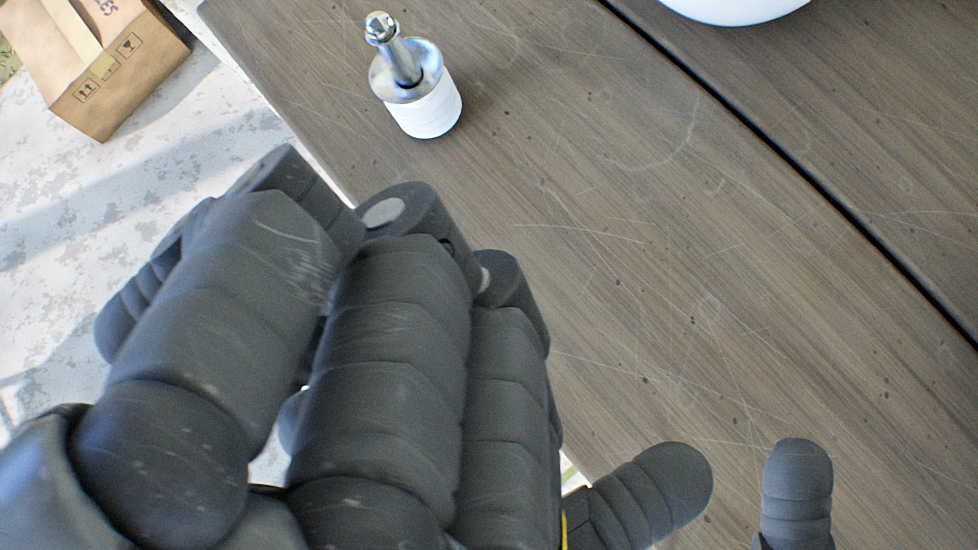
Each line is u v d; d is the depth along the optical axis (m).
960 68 0.219
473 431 0.084
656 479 0.118
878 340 0.202
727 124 0.231
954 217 0.207
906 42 0.225
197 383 0.052
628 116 0.239
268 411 0.057
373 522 0.056
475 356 0.094
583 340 0.222
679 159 0.231
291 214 0.072
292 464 0.064
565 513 0.115
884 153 0.217
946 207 0.208
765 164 0.225
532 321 0.107
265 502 0.056
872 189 0.215
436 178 0.247
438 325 0.078
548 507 0.084
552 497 0.101
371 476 0.061
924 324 0.200
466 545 0.073
